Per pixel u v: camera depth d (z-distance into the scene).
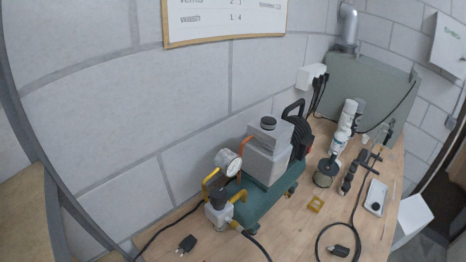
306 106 0.976
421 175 1.012
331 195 0.572
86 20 0.192
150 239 0.446
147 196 0.435
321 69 0.777
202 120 0.465
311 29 0.671
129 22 0.243
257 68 0.531
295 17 0.554
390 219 0.456
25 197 0.144
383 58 1.006
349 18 0.797
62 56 0.189
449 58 0.533
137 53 0.280
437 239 0.912
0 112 0.133
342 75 0.832
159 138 0.393
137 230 0.454
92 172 0.301
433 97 0.790
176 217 0.512
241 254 0.427
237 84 0.500
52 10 0.144
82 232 0.318
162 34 0.295
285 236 0.465
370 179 0.615
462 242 0.559
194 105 0.426
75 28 0.185
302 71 0.707
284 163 0.408
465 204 1.051
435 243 0.890
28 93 0.167
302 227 0.484
